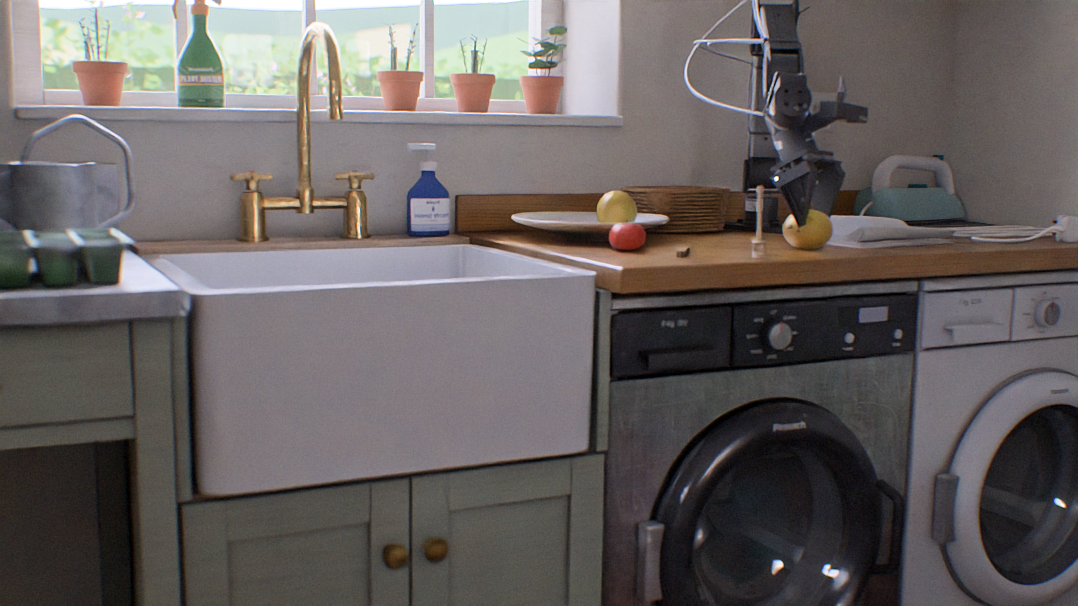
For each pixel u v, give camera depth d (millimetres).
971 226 2491
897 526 1889
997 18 2556
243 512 1481
